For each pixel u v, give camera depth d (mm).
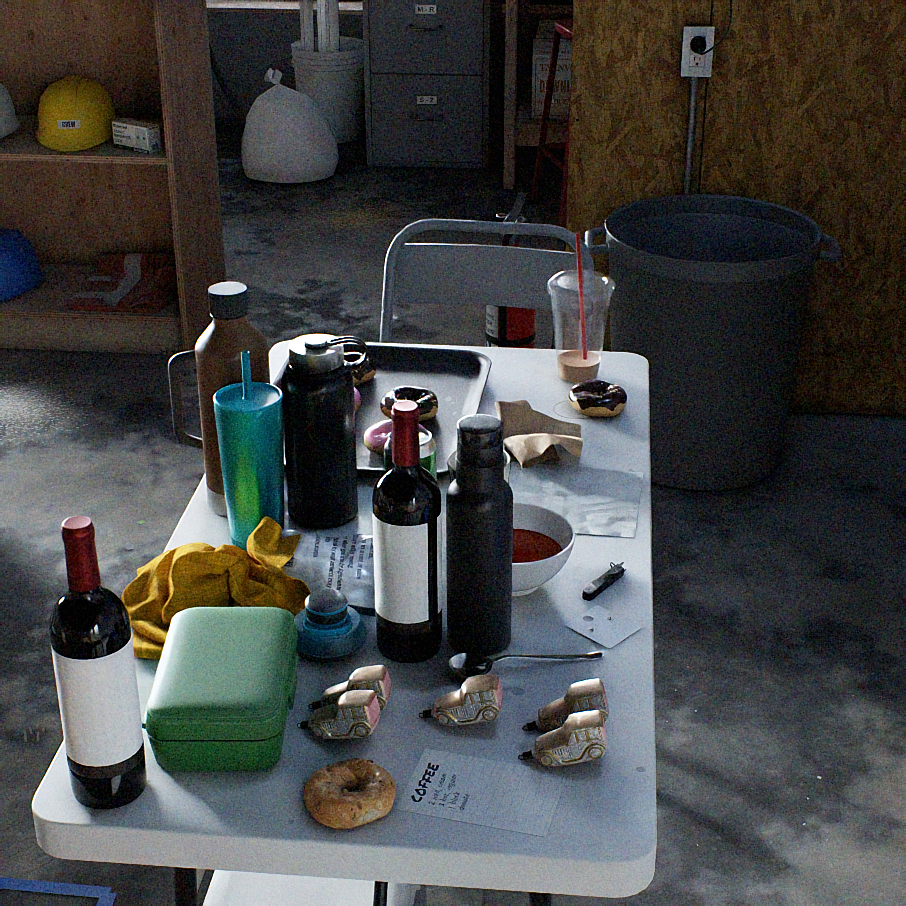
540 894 1662
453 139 6000
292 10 6441
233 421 1890
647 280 3489
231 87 6663
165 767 1586
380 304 4773
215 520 2053
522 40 6311
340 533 2022
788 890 2498
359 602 1849
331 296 4834
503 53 6480
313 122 5818
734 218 3818
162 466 3818
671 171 3823
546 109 5492
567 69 5684
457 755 1611
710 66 3647
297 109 5796
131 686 1498
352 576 1864
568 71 5687
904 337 3951
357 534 1915
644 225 3800
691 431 3613
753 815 2661
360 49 6236
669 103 3750
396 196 5732
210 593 1823
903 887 2504
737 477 3685
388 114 5982
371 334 4561
